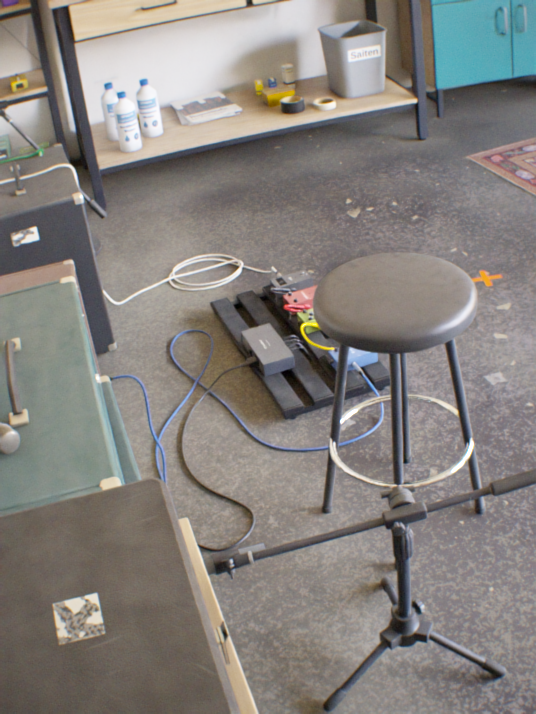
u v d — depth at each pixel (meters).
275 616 2.020
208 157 4.149
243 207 3.684
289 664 1.909
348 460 2.413
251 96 4.173
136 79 4.133
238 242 3.446
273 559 2.161
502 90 4.515
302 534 2.217
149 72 4.134
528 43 4.123
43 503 1.231
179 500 2.359
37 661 0.820
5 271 2.671
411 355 2.755
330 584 2.079
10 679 0.805
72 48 3.415
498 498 2.235
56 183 2.729
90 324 2.851
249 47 4.205
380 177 3.781
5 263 2.658
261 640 1.969
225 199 3.763
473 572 2.055
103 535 0.949
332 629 1.973
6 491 1.258
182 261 3.376
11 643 0.840
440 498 2.261
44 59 3.633
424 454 2.398
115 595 0.880
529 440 2.392
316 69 4.353
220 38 4.143
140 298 3.196
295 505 2.300
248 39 4.183
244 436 2.538
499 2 3.976
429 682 1.828
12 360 1.450
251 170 3.974
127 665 0.809
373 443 2.456
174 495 2.376
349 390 2.581
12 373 1.419
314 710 1.806
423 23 4.039
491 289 3.002
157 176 4.040
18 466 1.300
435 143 4.020
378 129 4.214
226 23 4.113
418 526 2.194
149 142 3.842
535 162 3.760
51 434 1.352
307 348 2.843
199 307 3.104
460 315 1.810
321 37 3.992
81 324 1.593
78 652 0.826
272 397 2.609
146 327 3.041
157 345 2.947
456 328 1.805
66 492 1.246
